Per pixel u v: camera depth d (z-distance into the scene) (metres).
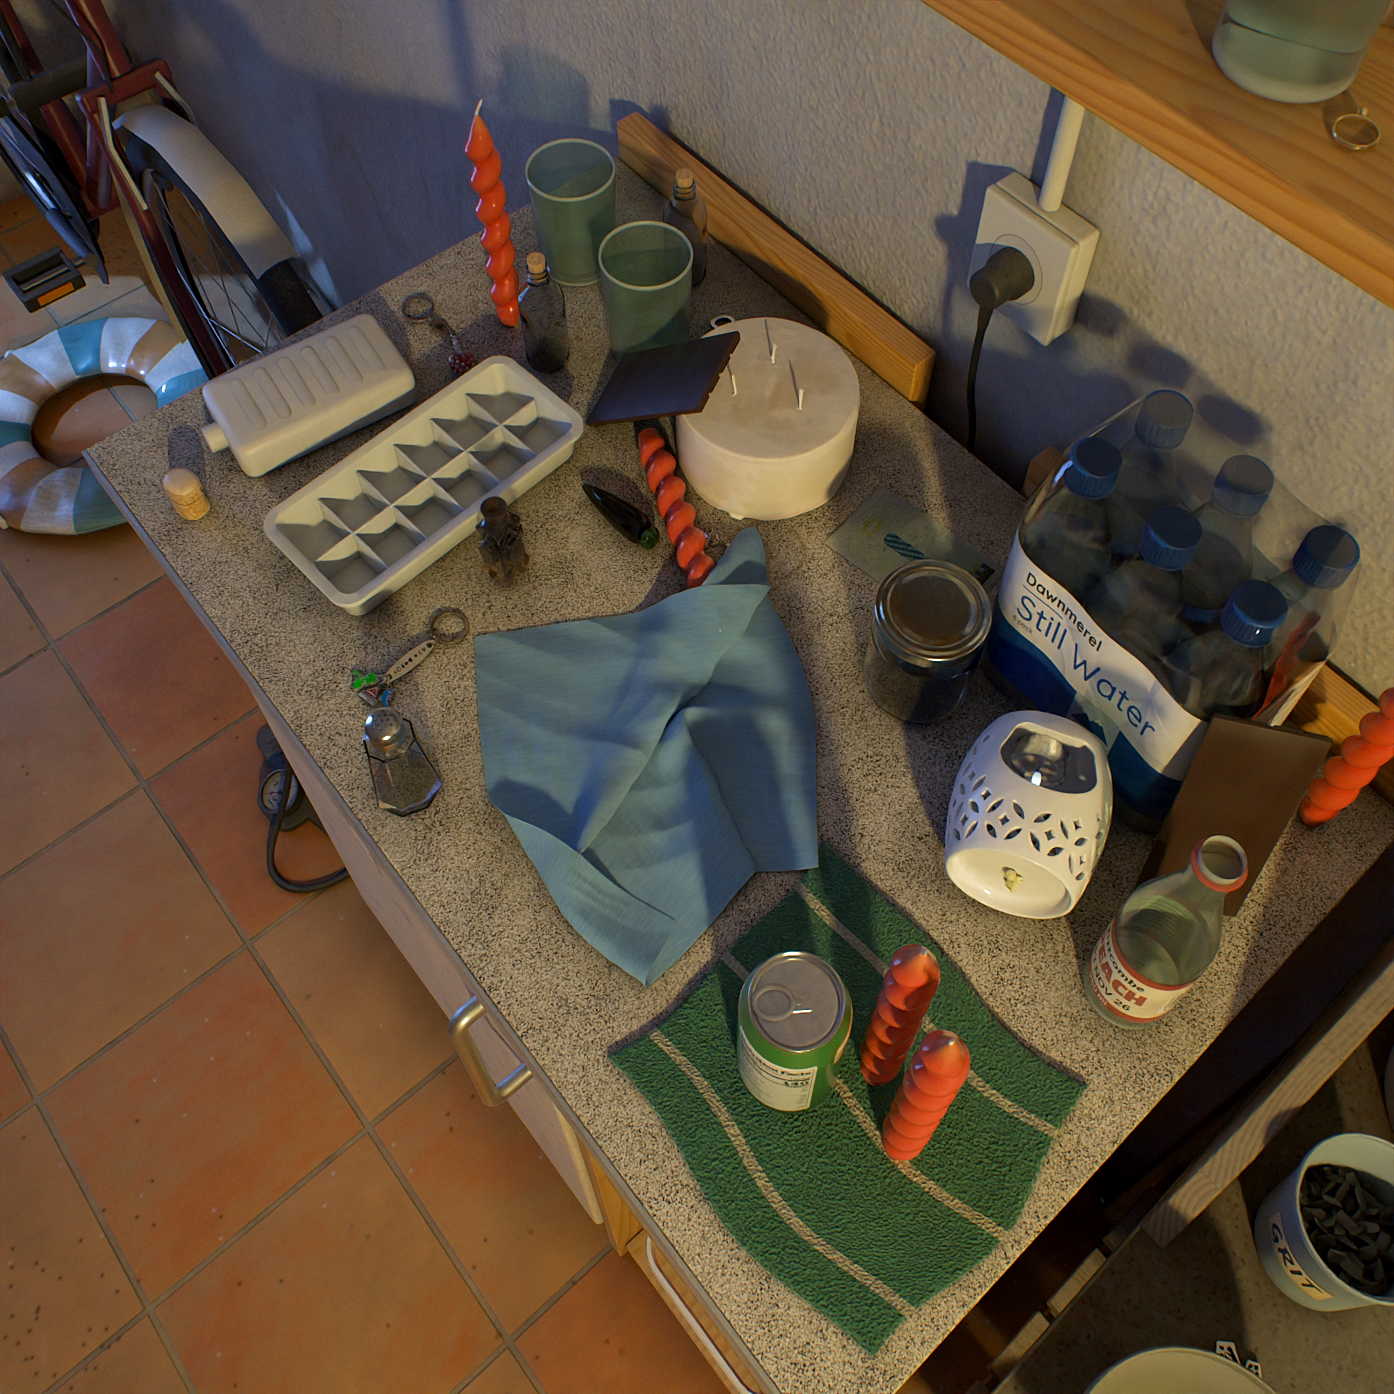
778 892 0.850
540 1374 1.514
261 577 0.979
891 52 0.940
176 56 2.366
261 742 1.935
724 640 0.934
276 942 1.785
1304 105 0.531
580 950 0.828
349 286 2.283
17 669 2.012
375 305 1.132
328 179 2.065
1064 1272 1.576
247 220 1.308
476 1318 1.544
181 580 0.977
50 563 2.119
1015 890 0.810
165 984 1.753
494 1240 1.589
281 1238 1.588
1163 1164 1.394
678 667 0.929
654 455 1.016
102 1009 1.734
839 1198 0.749
